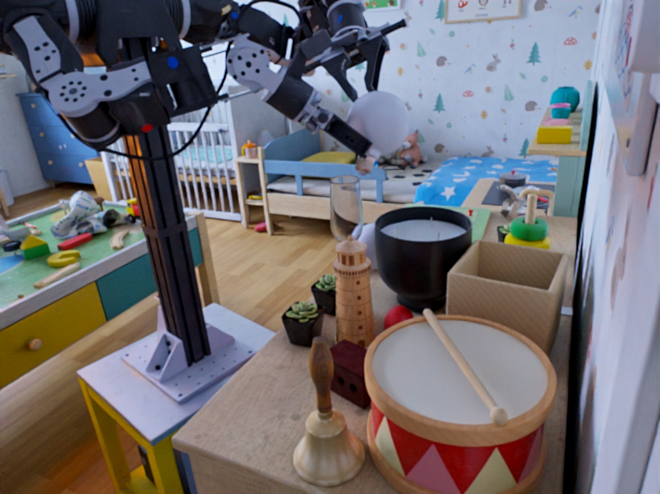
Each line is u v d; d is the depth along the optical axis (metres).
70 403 1.672
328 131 0.664
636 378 0.208
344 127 0.664
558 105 1.593
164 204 0.898
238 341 1.101
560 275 0.659
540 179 2.467
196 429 0.611
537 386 0.490
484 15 2.733
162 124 0.656
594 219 0.807
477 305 0.677
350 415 0.616
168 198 0.902
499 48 2.772
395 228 0.860
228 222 3.279
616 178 0.534
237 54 0.618
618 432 0.234
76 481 1.364
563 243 1.056
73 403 1.671
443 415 0.461
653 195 0.223
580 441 0.552
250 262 2.656
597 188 0.835
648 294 0.205
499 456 0.458
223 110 3.767
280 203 2.878
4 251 1.704
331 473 0.522
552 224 1.159
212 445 0.585
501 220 1.204
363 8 0.774
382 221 0.858
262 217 3.330
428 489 0.487
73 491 1.333
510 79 2.808
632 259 0.346
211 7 0.850
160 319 1.034
